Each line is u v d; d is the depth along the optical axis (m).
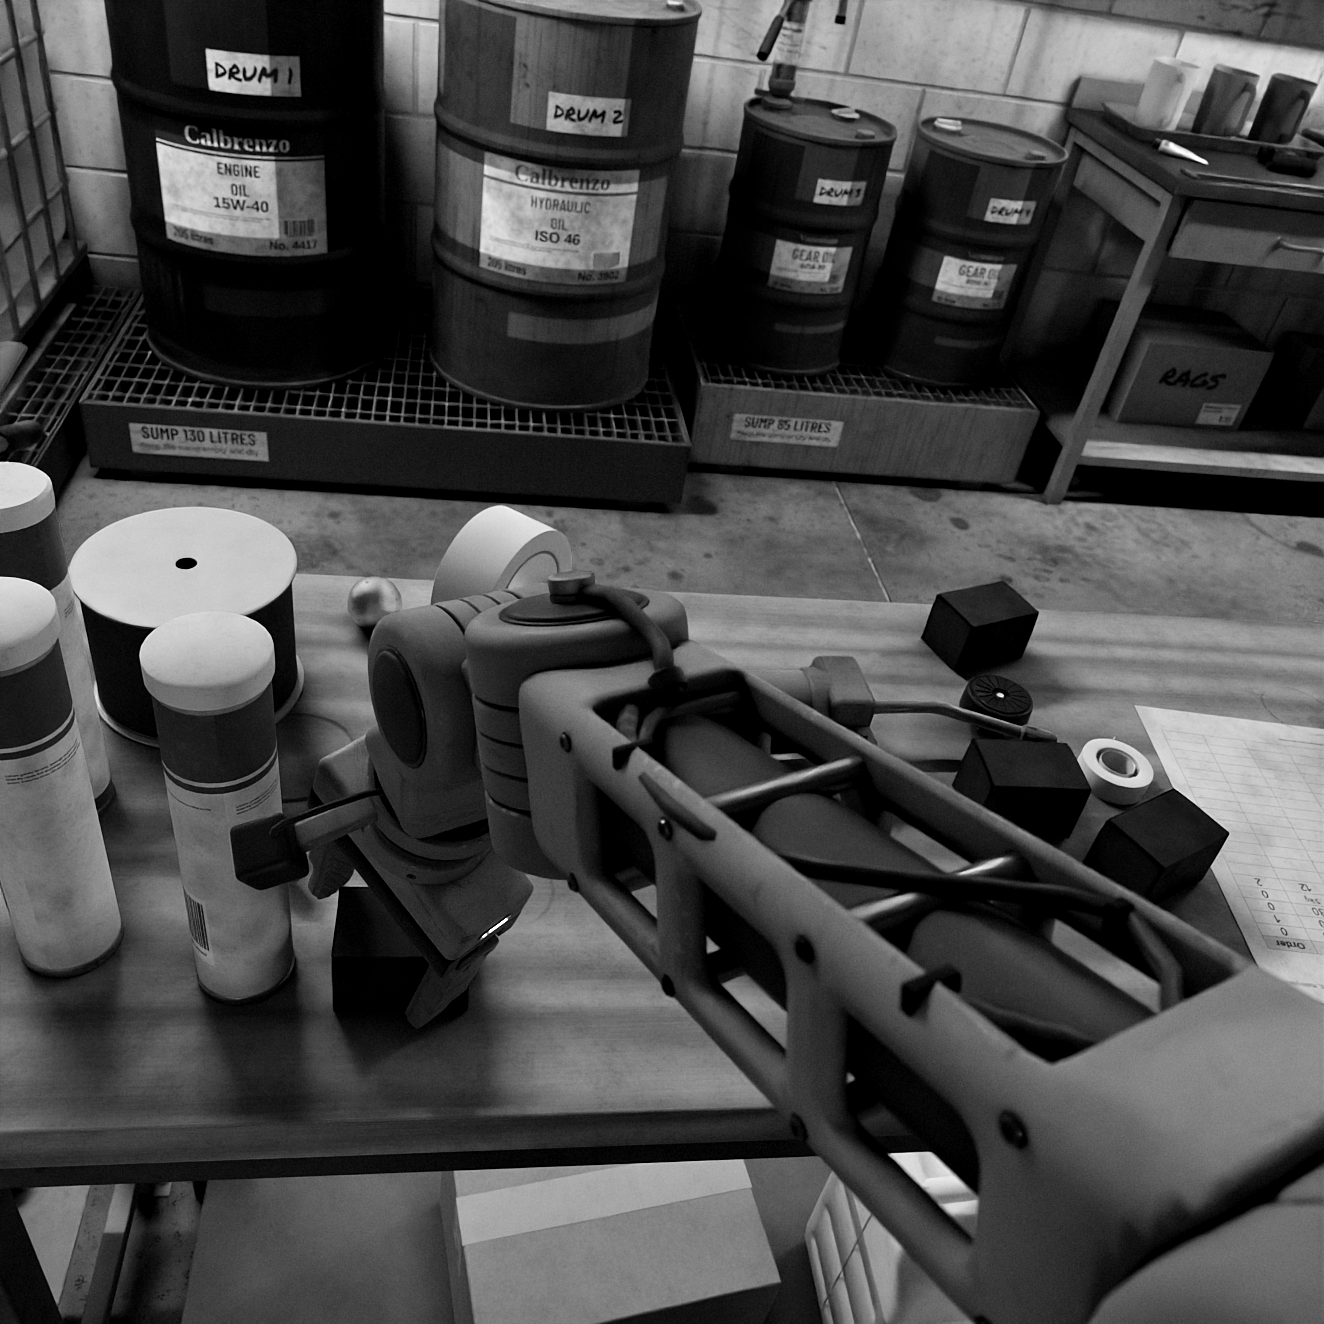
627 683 0.333
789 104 2.866
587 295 2.667
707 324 3.162
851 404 3.033
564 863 0.341
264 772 0.560
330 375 2.780
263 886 0.478
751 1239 1.151
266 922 0.620
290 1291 1.238
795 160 2.734
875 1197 0.225
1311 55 3.172
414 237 3.208
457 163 2.565
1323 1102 0.174
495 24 2.342
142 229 2.575
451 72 2.482
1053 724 0.958
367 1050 0.640
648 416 2.938
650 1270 1.114
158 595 0.757
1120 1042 0.188
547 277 2.627
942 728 0.934
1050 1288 0.183
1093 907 0.232
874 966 0.214
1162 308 3.471
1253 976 0.203
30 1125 0.582
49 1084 0.600
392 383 2.845
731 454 3.086
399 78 2.952
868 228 2.902
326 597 0.955
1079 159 3.224
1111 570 3.013
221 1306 1.218
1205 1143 0.167
